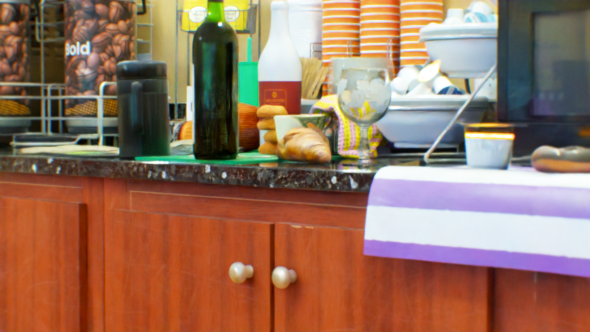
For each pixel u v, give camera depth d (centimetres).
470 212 149.9
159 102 207.6
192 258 189.5
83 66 253.1
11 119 257.7
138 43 298.0
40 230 216.5
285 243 175.9
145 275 197.3
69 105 255.8
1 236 224.9
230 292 184.0
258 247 179.7
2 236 224.7
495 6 227.8
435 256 152.6
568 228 140.6
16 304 222.2
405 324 161.5
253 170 178.8
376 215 159.9
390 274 163.0
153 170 194.0
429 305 158.7
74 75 254.3
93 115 253.1
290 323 175.7
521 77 177.9
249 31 258.0
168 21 290.3
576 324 144.1
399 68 237.4
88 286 210.7
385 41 234.0
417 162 182.2
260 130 227.3
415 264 160.1
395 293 162.5
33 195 220.9
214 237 186.0
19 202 220.7
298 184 172.8
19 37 260.9
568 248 140.2
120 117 208.3
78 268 209.4
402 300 161.7
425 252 153.8
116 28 253.6
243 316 182.2
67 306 211.8
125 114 207.2
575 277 144.0
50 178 217.5
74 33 253.9
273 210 180.0
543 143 175.4
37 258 217.4
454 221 151.3
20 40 261.2
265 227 178.6
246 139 230.1
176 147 216.9
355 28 241.7
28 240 219.1
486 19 198.6
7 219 223.4
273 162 191.8
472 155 162.2
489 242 147.4
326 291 170.8
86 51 252.7
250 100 241.6
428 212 154.3
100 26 252.4
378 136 209.5
